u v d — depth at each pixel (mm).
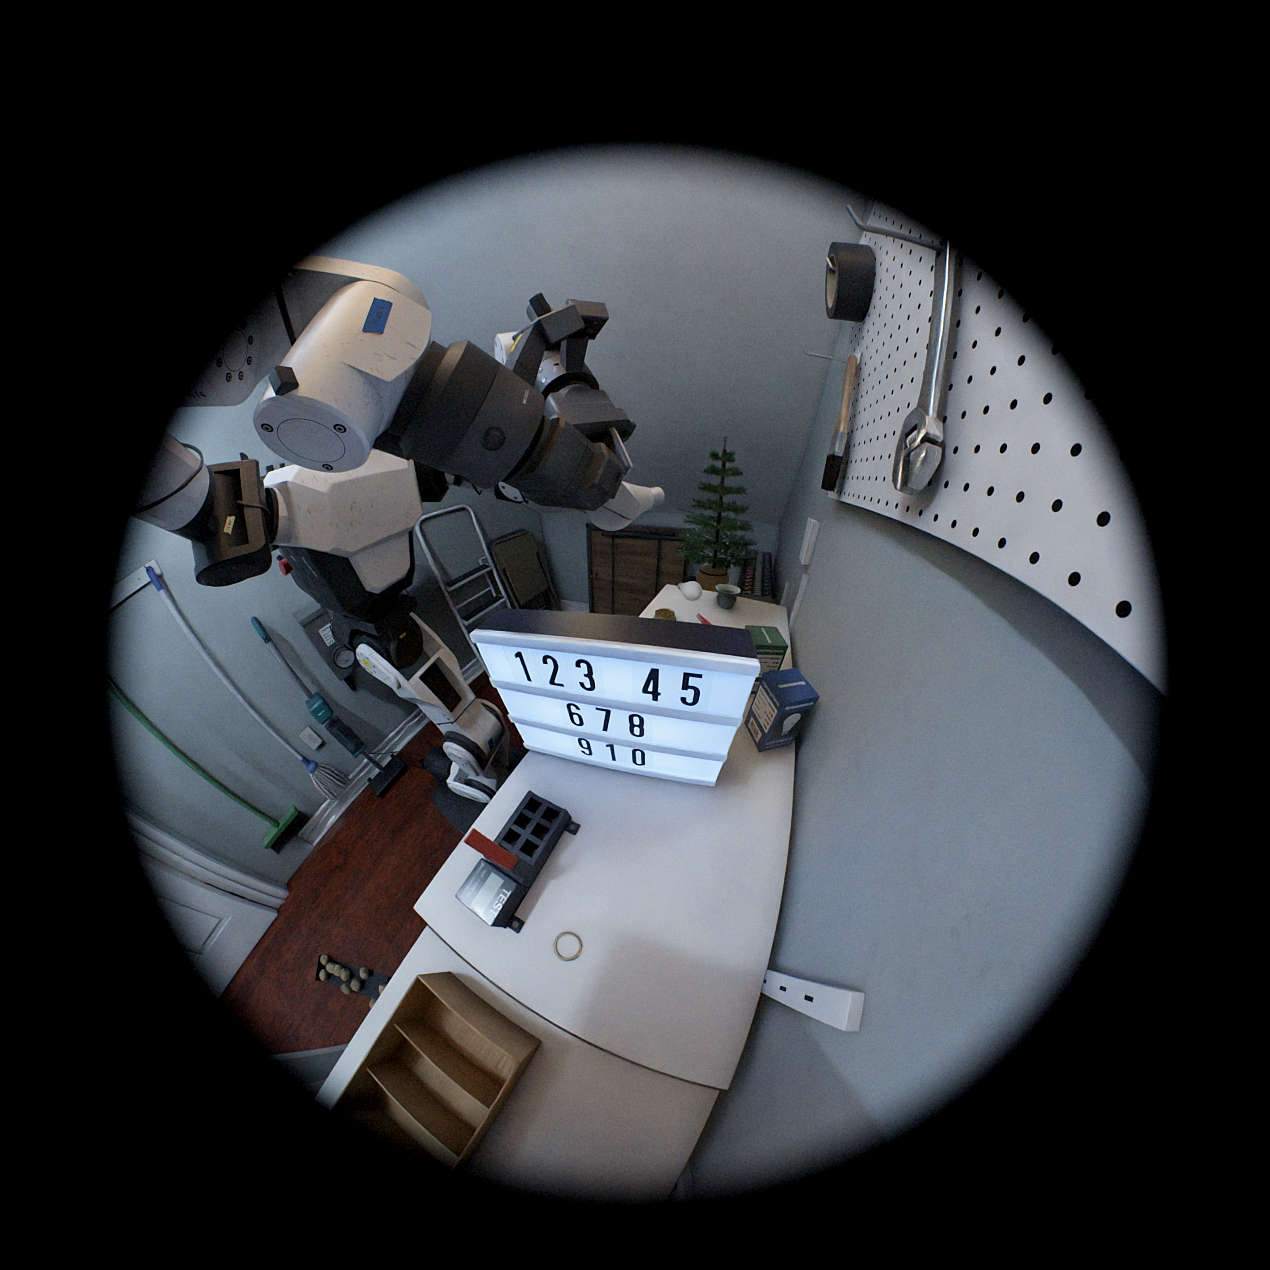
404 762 1275
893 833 132
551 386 223
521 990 167
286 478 159
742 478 1065
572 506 217
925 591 152
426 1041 98
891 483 173
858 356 180
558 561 2274
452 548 1425
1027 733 55
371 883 747
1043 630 50
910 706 157
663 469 1149
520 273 233
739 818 319
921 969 56
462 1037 121
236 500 109
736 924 221
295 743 755
